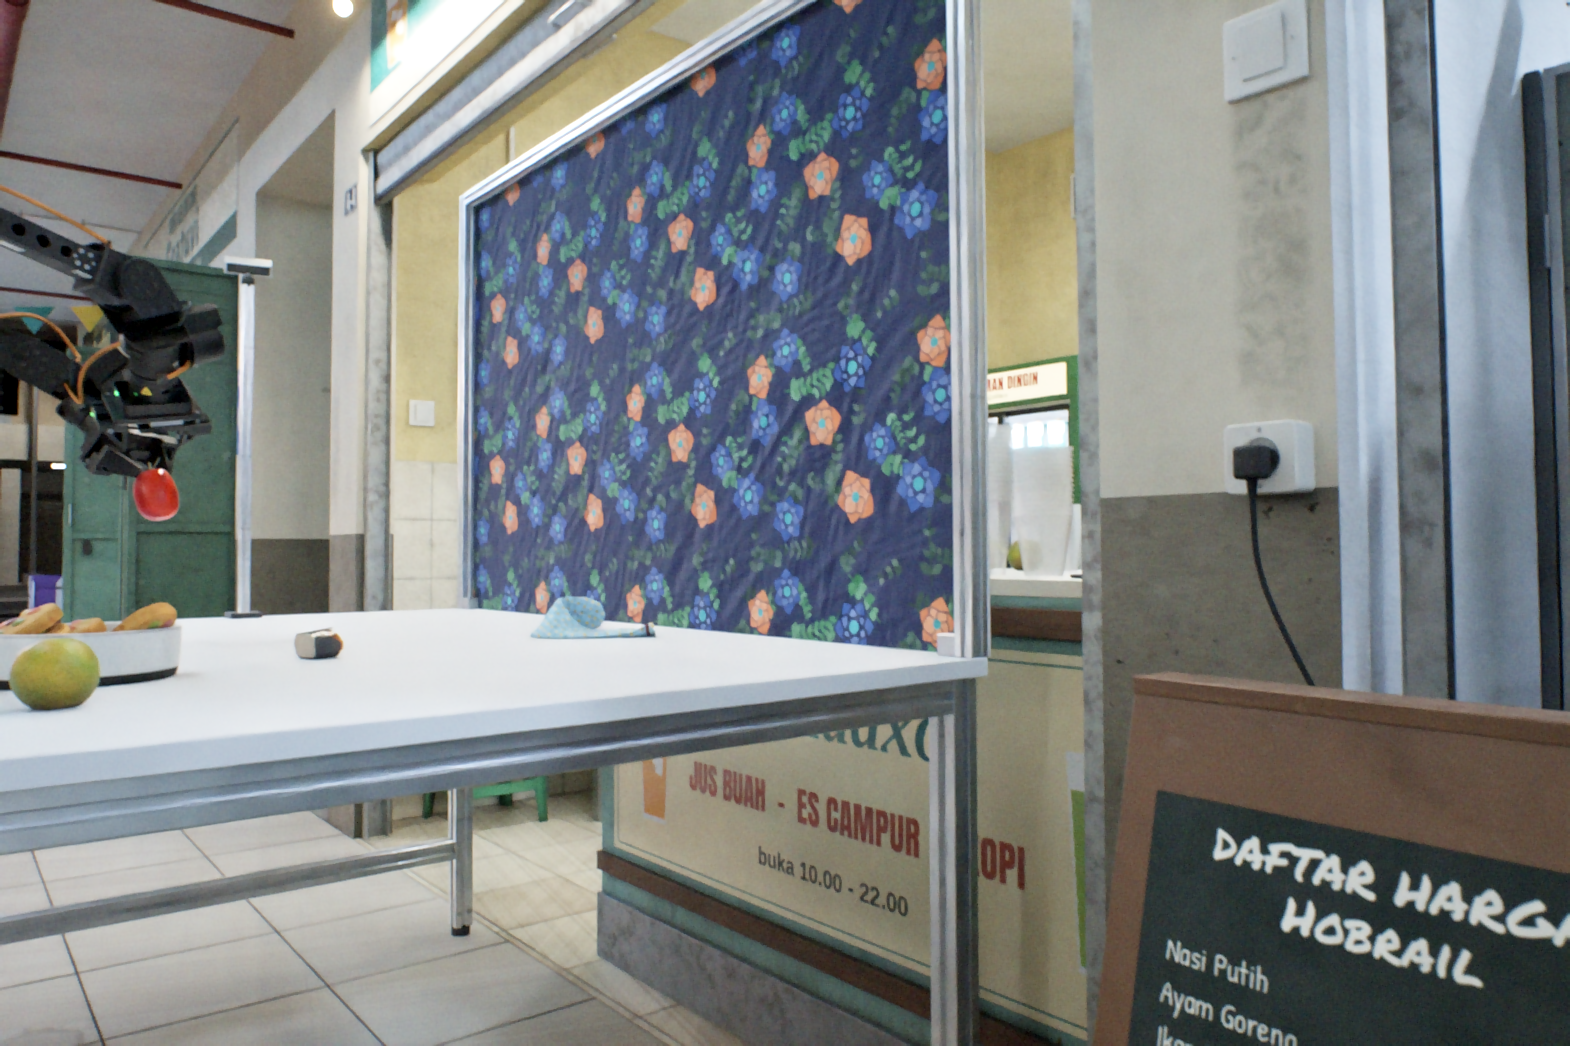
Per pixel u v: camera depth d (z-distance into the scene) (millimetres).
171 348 1358
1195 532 1145
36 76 4612
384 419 3396
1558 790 568
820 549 1578
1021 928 1465
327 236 4626
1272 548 1079
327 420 4604
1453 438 1223
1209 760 736
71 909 1981
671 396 1892
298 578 4510
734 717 1091
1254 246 1099
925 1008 1585
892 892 1659
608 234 2073
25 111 4978
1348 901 641
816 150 1602
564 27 2393
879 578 1482
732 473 1749
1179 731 759
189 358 1400
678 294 1881
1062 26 4246
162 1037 1941
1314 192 1052
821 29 1598
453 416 3700
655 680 1109
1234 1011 682
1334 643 1029
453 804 2471
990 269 5548
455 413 3705
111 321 1362
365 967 2276
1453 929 593
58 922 1974
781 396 1655
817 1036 1772
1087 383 1284
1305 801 676
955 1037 1292
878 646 1481
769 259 1684
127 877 2906
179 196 5809
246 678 1137
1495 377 1320
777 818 1882
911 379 1442
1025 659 1469
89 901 2026
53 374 1470
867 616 1499
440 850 2435
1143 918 748
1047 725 1439
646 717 1024
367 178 3387
